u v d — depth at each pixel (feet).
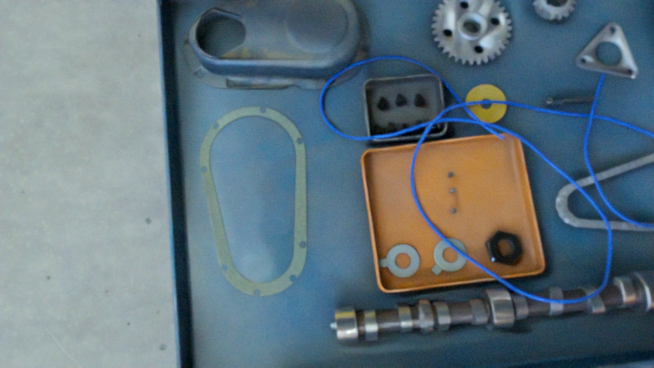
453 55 1.686
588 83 1.691
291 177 1.646
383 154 1.642
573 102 1.657
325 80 1.694
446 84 1.683
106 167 2.129
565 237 1.607
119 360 1.999
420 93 1.680
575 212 1.620
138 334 2.015
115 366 1.995
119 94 2.182
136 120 2.162
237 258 1.605
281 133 1.671
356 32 1.615
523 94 1.687
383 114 1.669
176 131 1.654
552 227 1.612
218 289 1.589
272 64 1.607
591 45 1.700
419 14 1.737
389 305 1.576
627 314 1.566
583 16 1.731
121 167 2.129
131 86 2.188
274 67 1.617
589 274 1.587
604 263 1.592
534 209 1.622
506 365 1.540
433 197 1.622
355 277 1.592
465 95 1.688
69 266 2.062
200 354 1.557
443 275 1.581
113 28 2.233
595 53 1.695
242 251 1.608
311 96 1.692
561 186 1.634
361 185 1.640
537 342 1.554
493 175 1.632
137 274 2.054
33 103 2.179
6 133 2.158
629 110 1.674
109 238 2.080
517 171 1.629
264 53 1.604
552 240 1.606
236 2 1.637
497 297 1.461
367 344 1.558
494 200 1.618
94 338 2.014
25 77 2.199
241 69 1.641
